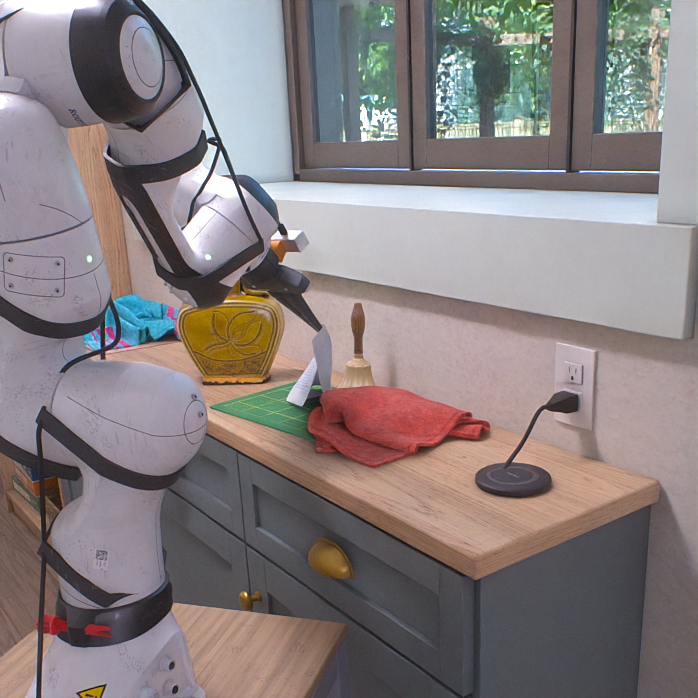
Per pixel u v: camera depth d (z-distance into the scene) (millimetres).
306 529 1249
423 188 1882
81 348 870
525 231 1182
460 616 975
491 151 1814
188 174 1135
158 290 2335
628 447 1146
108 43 713
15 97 715
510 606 1003
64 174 736
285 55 2325
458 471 1164
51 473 864
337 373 1673
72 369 834
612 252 1072
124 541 866
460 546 951
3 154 699
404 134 2028
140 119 890
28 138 706
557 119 1656
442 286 1348
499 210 1272
